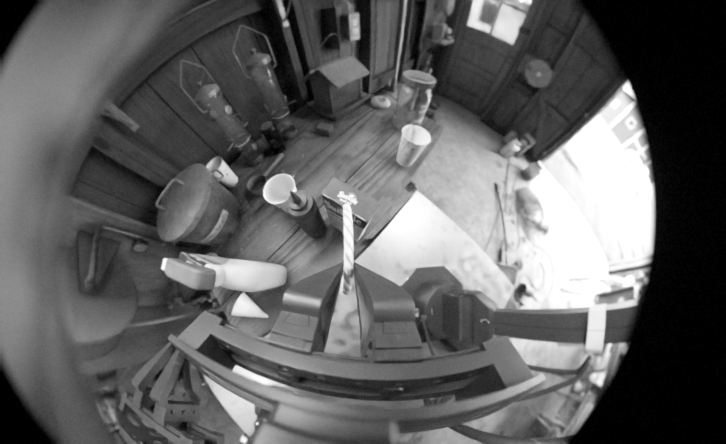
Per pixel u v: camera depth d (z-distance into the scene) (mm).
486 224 887
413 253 346
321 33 455
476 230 904
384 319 52
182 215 289
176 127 392
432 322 216
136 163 302
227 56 343
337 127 524
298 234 406
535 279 532
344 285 127
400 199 1176
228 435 583
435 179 1155
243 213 472
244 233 446
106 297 202
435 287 248
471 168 1089
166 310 704
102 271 223
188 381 76
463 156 1154
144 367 66
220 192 382
